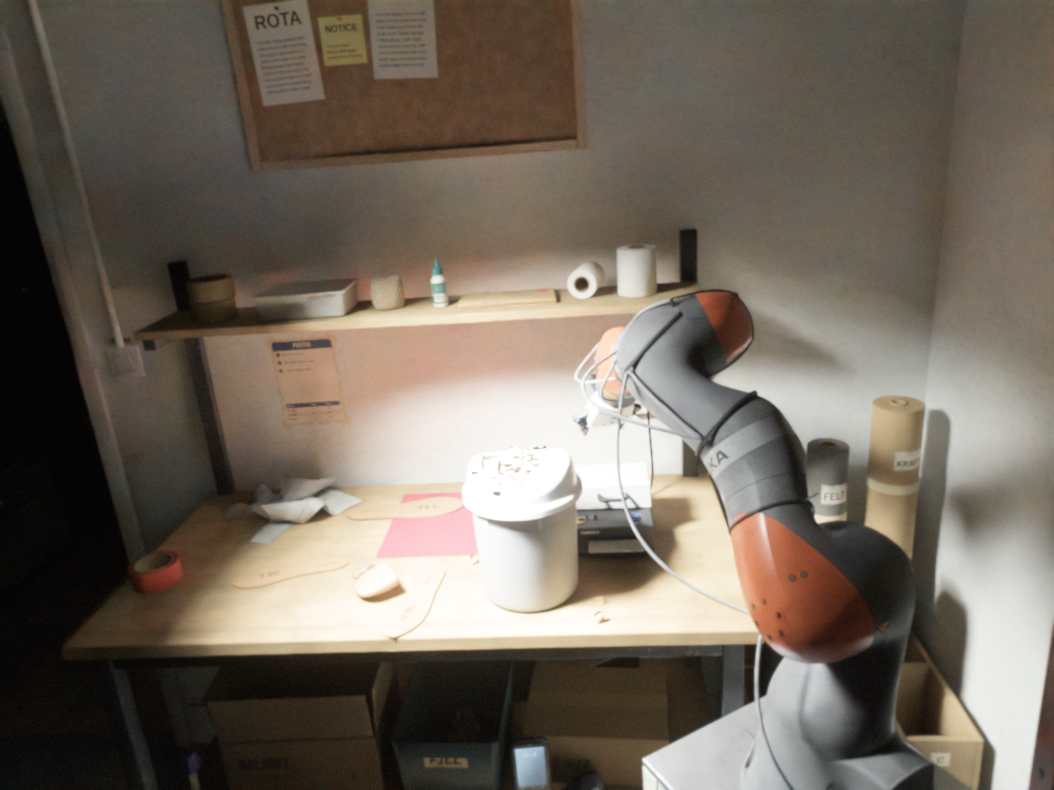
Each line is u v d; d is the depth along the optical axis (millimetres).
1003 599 1687
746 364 2024
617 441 1227
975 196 1721
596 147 1874
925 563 2077
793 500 1071
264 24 1817
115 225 2008
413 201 1942
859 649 1027
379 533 1924
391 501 2083
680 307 1217
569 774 1867
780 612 1018
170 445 2202
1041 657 1555
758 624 1058
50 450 4177
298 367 2101
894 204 1875
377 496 2117
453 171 1912
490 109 1847
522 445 2137
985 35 1654
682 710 2072
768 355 2013
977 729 1839
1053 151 1434
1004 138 1595
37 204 1990
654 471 2138
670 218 1917
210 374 2101
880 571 1027
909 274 1926
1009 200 1586
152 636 1595
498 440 2136
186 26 1844
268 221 1980
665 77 1815
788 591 1016
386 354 2076
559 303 1795
